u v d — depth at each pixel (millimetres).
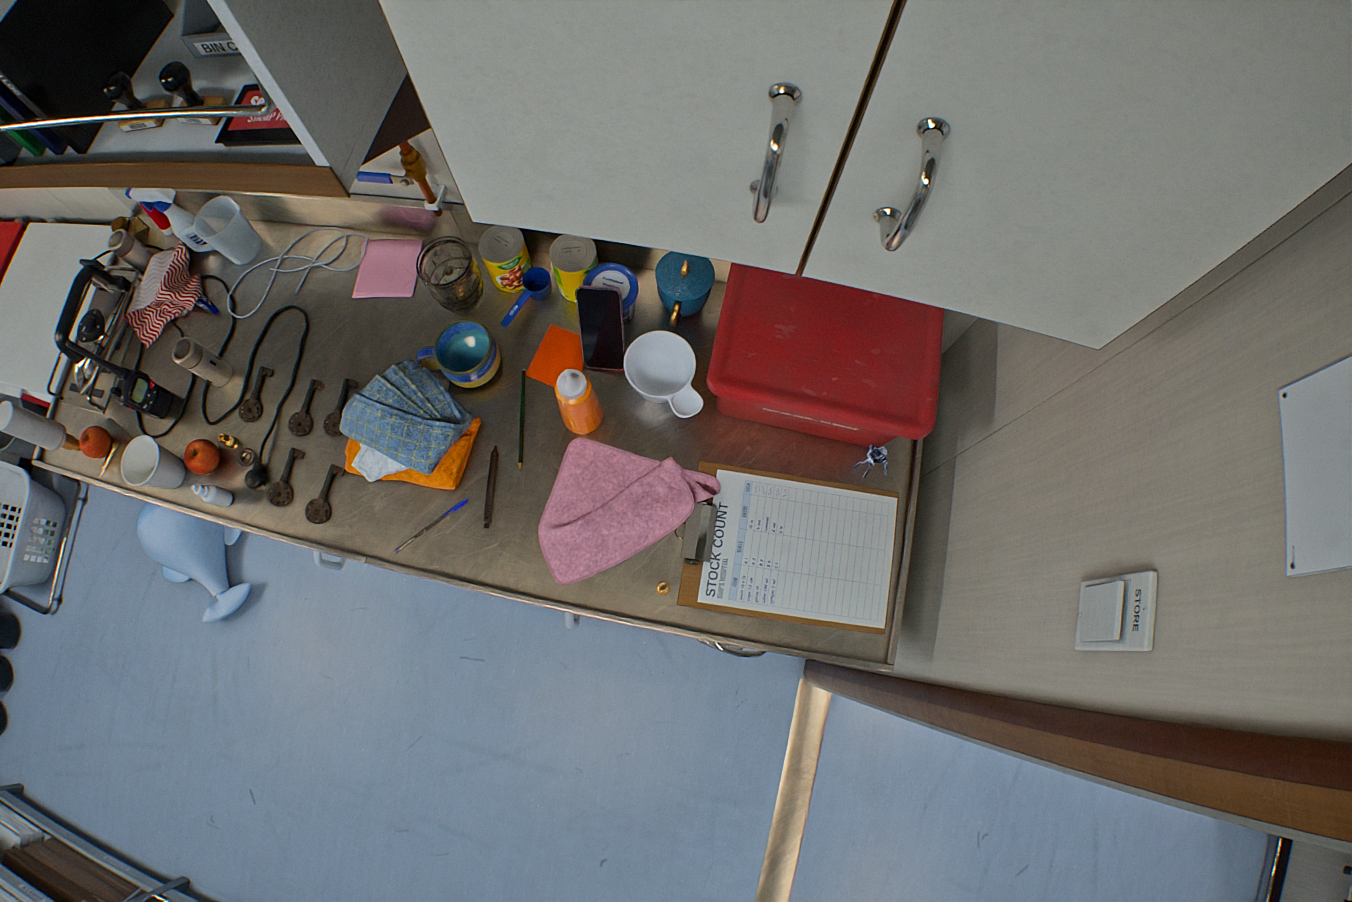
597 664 1870
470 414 1040
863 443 1050
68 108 497
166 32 584
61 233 1218
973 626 902
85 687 1808
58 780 1722
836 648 995
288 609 1893
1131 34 251
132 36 543
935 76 322
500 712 1834
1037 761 650
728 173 450
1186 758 415
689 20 323
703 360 1102
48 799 1701
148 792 1735
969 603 933
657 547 1030
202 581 1786
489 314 1121
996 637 825
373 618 1892
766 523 1036
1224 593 434
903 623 1194
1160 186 341
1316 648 327
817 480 1053
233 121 525
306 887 1688
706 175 457
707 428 1075
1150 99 284
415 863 1721
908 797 1777
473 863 1727
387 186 1048
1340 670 301
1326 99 228
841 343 933
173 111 435
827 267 540
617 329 1034
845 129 381
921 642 1085
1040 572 748
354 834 1736
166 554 1709
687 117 401
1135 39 253
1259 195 312
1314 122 245
